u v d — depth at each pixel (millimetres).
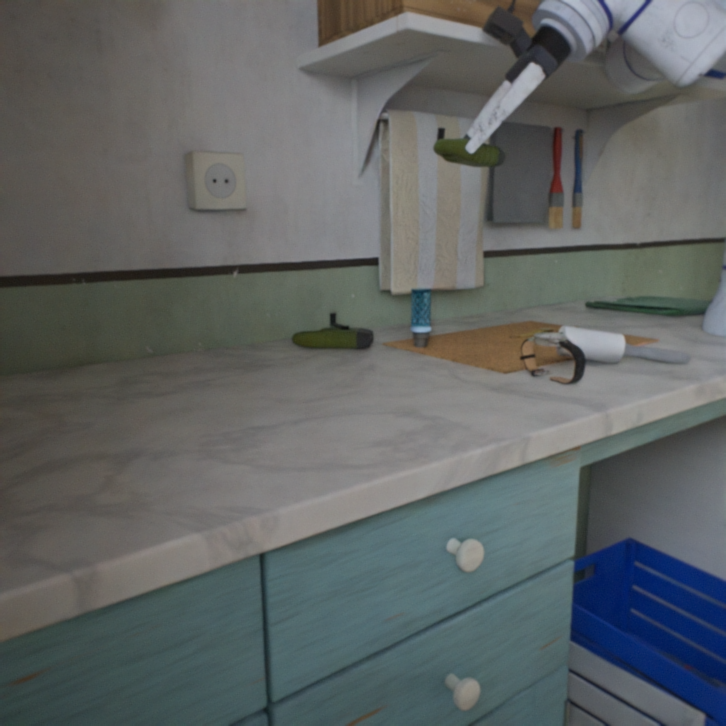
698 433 1543
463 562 594
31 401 773
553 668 764
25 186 885
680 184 1828
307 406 737
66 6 879
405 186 1185
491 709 706
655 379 840
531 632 726
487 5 963
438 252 1265
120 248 971
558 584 742
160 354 1034
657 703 1162
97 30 905
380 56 1009
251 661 508
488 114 962
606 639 1350
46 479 538
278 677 526
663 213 1803
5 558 413
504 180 1337
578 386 810
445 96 1286
